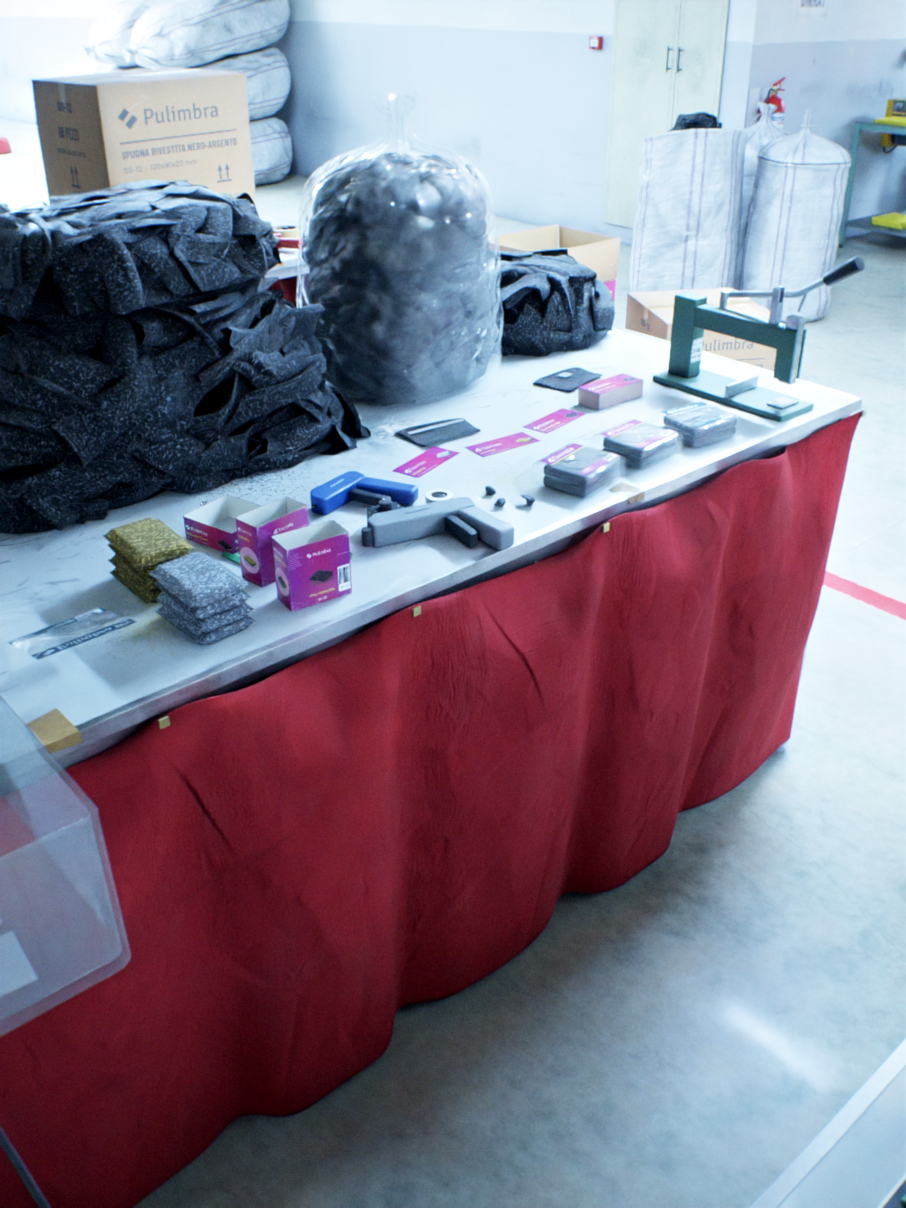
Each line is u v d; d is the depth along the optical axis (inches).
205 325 71.65
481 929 79.98
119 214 70.02
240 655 57.47
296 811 60.33
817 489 90.82
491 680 68.11
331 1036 71.44
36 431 67.86
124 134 133.74
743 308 180.66
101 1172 62.62
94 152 135.01
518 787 73.98
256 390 75.04
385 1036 76.83
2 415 67.58
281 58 385.12
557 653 70.55
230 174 145.89
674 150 228.78
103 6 492.53
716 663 90.62
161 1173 67.98
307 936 65.49
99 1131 60.49
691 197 231.41
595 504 73.33
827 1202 31.51
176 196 74.38
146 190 76.06
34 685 55.08
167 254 68.69
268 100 382.74
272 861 60.98
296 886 62.74
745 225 251.68
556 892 86.28
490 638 67.46
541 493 74.87
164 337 70.48
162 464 71.64
